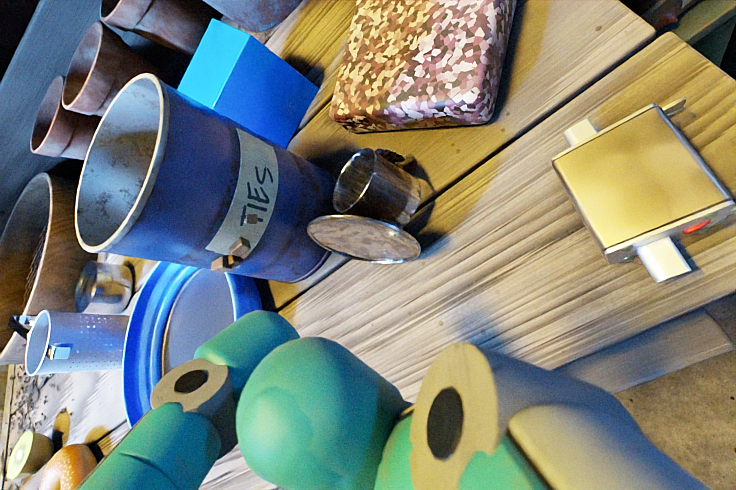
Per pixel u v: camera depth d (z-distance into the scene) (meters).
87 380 0.484
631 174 0.152
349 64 0.265
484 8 0.209
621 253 0.157
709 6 0.425
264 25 0.395
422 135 0.254
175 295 0.389
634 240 0.147
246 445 0.058
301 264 0.270
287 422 0.055
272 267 0.259
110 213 0.238
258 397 0.059
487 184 0.219
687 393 0.775
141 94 0.223
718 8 0.420
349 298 0.261
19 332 0.394
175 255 0.211
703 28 0.425
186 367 0.103
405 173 0.228
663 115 0.150
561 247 0.189
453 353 0.052
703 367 0.770
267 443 0.055
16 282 0.691
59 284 0.512
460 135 0.237
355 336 0.251
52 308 0.513
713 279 0.153
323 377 0.059
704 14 0.426
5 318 0.655
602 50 0.198
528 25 0.226
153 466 0.079
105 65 0.417
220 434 0.096
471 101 0.204
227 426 0.098
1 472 0.584
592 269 0.179
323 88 0.326
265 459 0.056
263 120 0.311
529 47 0.222
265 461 0.056
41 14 0.473
